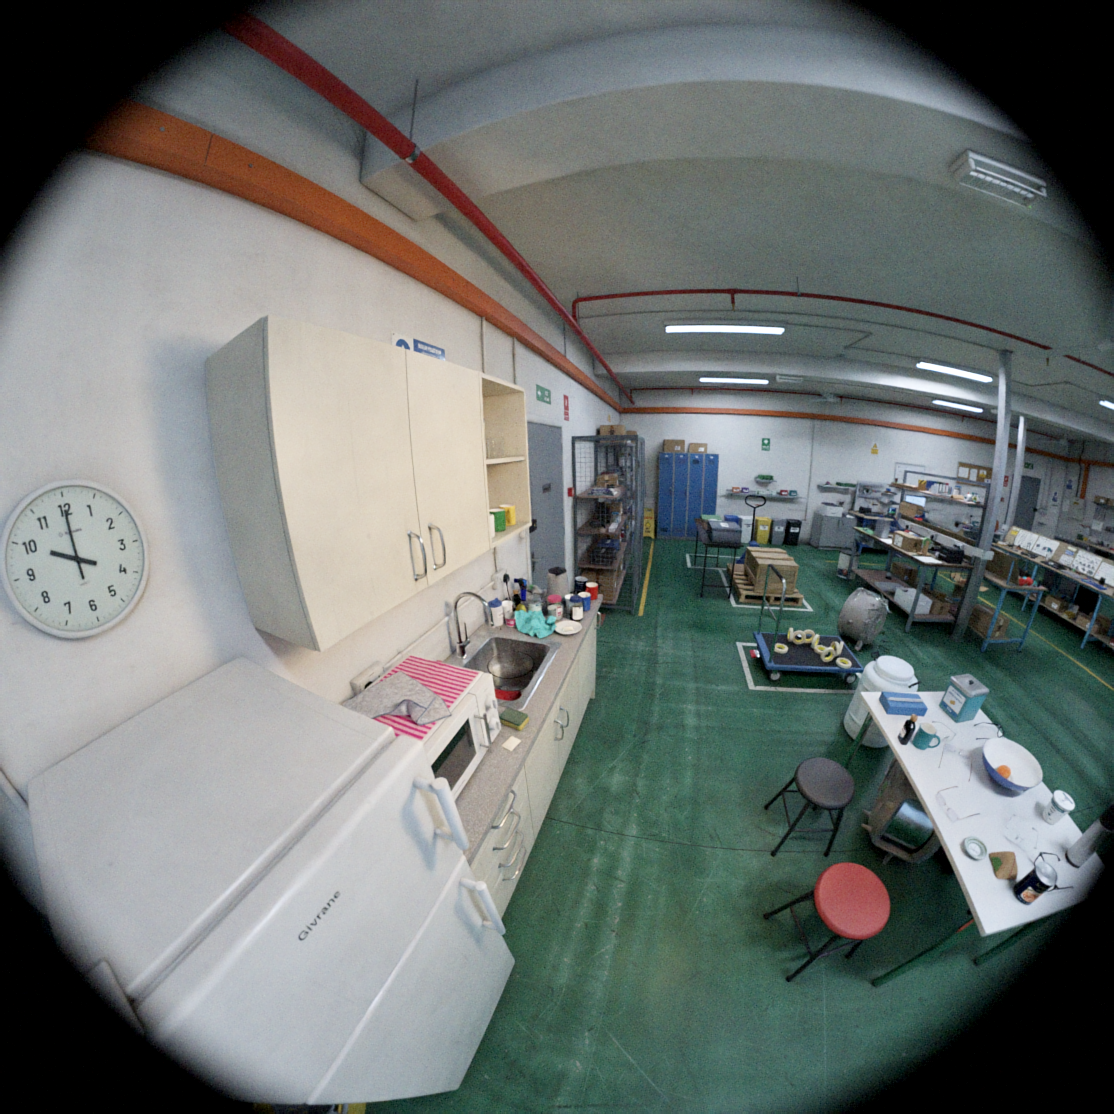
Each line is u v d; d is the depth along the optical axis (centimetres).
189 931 14.2
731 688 255.5
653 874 126.1
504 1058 53.3
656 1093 38.4
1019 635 225.9
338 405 63.6
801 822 135.9
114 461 39.2
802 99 38.5
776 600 403.0
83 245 19.8
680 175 104.3
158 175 25.7
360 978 27.0
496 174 84.7
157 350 42.6
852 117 37.5
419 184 84.2
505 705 130.5
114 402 36.9
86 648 34.5
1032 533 283.5
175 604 54.1
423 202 94.9
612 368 435.6
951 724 96.7
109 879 13.8
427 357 88.8
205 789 31.2
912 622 306.2
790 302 219.2
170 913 14.7
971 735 86.8
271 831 28.6
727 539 389.3
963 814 59.7
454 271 128.4
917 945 55.6
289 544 57.1
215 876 20.8
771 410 596.8
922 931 59.8
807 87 34.1
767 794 158.3
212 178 35.7
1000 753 69.2
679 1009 67.0
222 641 65.1
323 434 61.2
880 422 522.8
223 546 65.5
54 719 25.9
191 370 51.3
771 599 392.0
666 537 708.6
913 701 112.0
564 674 150.2
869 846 109.5
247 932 16.9
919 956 41.5
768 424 613.0
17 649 21.3
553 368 288.3
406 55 42.0
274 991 15.8
